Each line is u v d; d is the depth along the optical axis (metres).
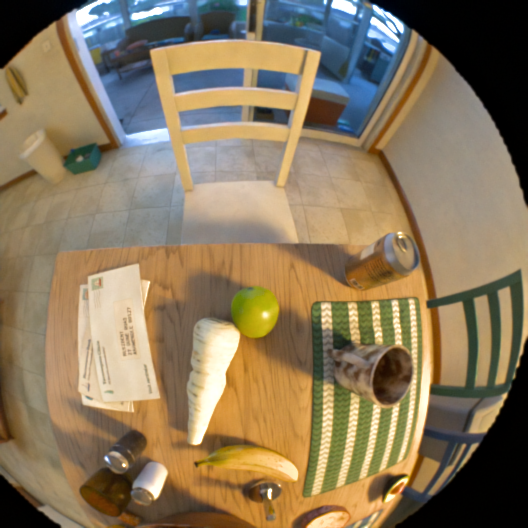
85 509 0.145
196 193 0.703
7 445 0.573
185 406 0.249
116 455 0.161
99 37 3.336
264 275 0.306
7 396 0.777
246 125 0.483
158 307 0.292
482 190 0.463
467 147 0.468
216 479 0.210
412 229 1.179
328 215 1.202
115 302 0.283
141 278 0.305
